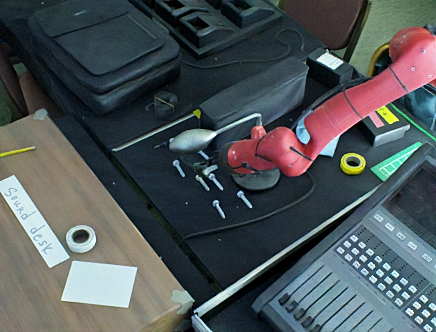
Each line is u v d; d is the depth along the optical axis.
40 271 1.534
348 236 1.553
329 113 1.391
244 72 2.148
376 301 1.464
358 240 1.543
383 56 2.126
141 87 2.020
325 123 1.393
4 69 2.223
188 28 2.168
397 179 1.568
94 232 1.605
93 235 1.575
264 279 1.623
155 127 1.989
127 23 2.072
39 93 2.480
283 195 1.824
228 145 1.601
